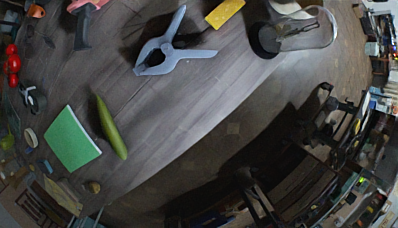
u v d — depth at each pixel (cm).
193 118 32.2
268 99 119.5
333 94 109.3
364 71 152.6
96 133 29.4
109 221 126.5
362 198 64.2
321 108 108.4
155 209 127.9
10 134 19.3
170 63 26.3
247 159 128.9
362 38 138.6
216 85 31.6
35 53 21.4
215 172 126.4
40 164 24.4
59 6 20.9
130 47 27.4
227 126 118.0
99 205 33.8
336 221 74.7
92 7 21.0
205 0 27.7
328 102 106.3
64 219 68.4
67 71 25.3
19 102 21.6
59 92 25.7
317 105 133.3
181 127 32.2
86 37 22.0
